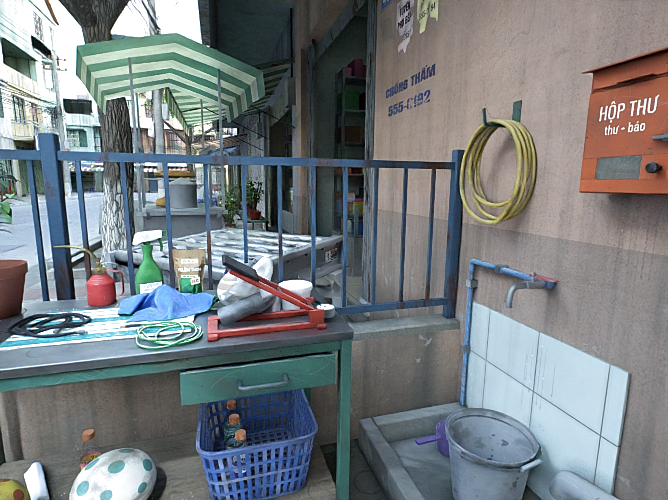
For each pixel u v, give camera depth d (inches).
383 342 65.43
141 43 105.39
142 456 42.68
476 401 65.22
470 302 64.95
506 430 54.56
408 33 83.78
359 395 65.73
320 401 63.72
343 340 39.15
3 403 50.17
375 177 62.35
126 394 54.50
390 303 66.79
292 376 37.67
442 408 67.26
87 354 33.25
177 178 129.45
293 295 42.38
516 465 45.42
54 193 49.28
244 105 141.90
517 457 52.85
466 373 67.15
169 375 55.83
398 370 67.23
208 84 143.69
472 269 64.01
